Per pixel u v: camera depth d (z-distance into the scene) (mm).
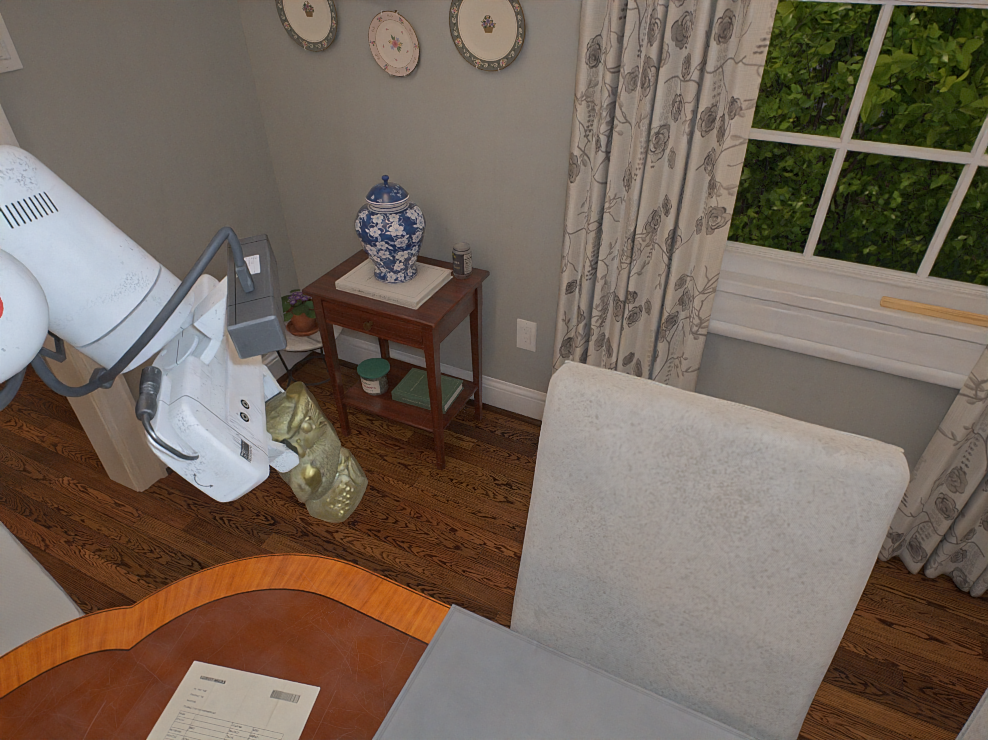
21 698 736
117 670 763
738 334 1709
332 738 699
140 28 1636
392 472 2072
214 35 1838
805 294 1593
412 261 1812
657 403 835
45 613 1035
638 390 855
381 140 1921
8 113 1415
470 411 2323
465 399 2121
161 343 398
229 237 386
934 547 1660
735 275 1677
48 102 1484
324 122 1978
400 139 1889
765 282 1645
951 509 1584
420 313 1741
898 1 1255
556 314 1988
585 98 1441
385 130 1895
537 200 1799
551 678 752
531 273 1945
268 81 1987
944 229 1433
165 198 1829
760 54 1269
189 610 828
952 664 1538
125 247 384
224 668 764
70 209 357
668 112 1395
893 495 741
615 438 862
